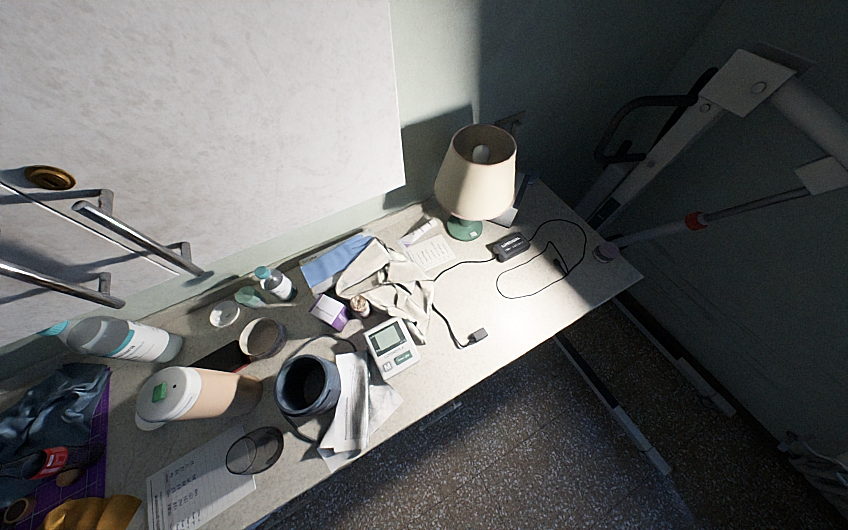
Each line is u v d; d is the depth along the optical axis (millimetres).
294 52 241
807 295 976
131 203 273
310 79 263
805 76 789
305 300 786
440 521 1194
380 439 612
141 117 225
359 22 246
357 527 1189
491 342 716
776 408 1214
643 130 1216
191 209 308
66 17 171
